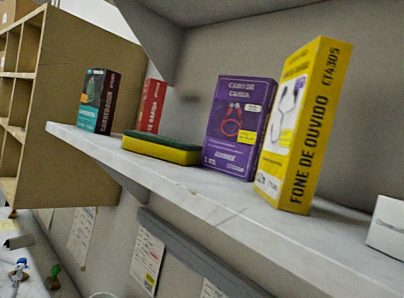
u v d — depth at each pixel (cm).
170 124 61.1
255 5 43.3
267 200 24.0
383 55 32.4
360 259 14.8
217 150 36.1
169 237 53.9
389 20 32.5
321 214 24.3
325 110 21.4
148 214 59.9
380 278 12.8
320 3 38.7
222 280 43.3
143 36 54.4
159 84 47.5
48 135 58.6
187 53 59.2
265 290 40.0
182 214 54.8
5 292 79.3
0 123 78.6
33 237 105.9
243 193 25.4
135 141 35.9
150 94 47.2
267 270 40.1
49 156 59.5
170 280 55.3
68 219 98.4
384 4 33.1
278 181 22.5
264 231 16.6
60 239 101.8
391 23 32.3
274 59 43.1
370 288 12.5
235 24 49.9
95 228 82.2
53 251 103.7
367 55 33.6
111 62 64.4
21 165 56.4
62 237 100.6
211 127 36.9
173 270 54.9
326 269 13.8
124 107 68.8
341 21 36.3
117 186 72.2
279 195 21.8
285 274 38.1
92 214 84.5
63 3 131.5
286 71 26.4
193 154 36.3
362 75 33.7
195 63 56.9
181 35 60.4
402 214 16.2
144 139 35.6
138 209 63.0
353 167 33.3
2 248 99.3
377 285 12.3
